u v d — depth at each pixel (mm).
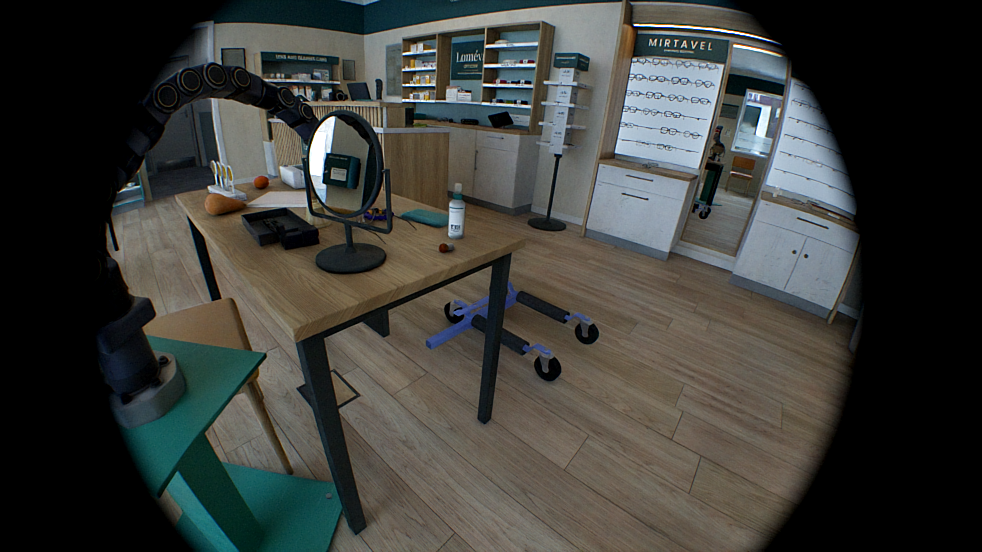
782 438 1248
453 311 1830
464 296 2145
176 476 557
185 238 2694
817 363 1718
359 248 746
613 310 2122
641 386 1521
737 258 2742
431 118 4681
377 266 714
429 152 2622
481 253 820
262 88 602
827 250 2057
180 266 2231
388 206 626
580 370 1596
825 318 2213
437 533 919
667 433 1283
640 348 1781
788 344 1888
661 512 995
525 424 1296
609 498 1039
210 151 5440
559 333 1856
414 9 4252
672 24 2361
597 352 1728
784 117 2206
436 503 999
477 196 4046
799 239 2176
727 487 1065
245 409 1234
